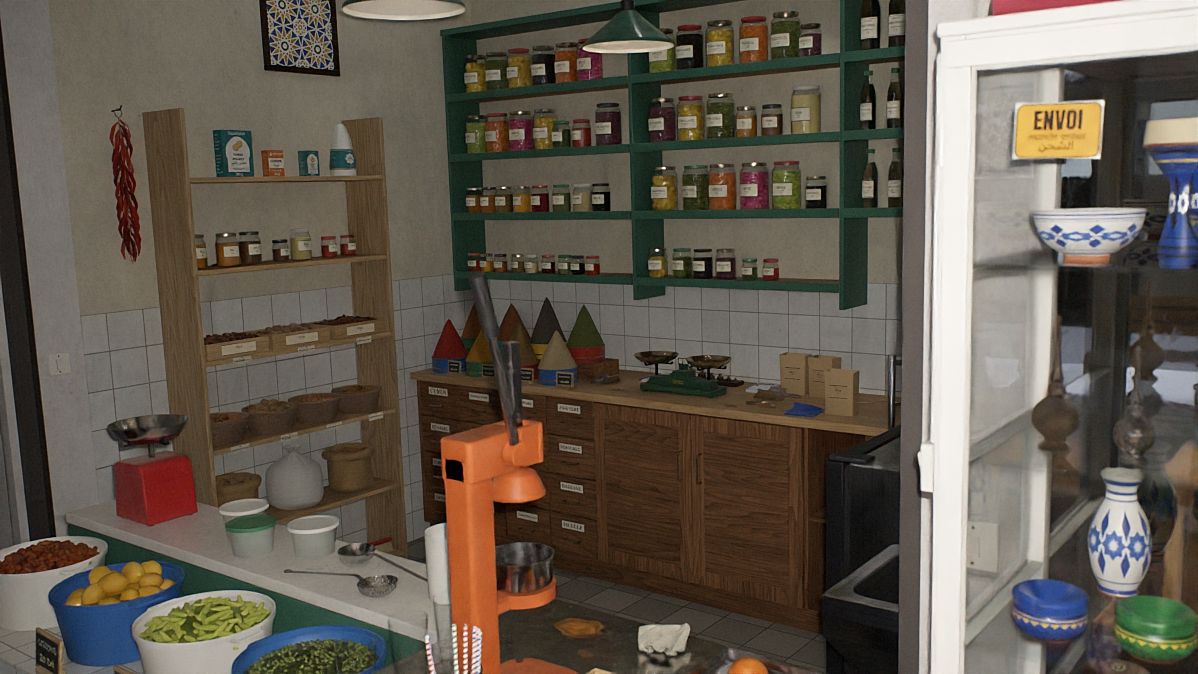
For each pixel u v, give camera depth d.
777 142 4.346
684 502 4.457
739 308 4.836
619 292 5.235
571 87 4.944
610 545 4.728
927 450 1.309
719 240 4.855
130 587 2.562
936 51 1.675
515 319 5.355
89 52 4.014
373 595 2.308
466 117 5.555
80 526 3.001
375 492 4.929
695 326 4.993
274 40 4.640
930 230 1.719
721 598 4.479
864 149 4.333
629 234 5.156
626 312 5.225
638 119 4.804
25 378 3.901
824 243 4.544
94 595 2.510
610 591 4.726
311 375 4.919
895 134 4.044
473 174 5.623
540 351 5.186
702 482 4.388
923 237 1.758
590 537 4.822
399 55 5.219
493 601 1.755
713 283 4.620
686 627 2.045
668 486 4.491
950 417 1.267
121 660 2.491
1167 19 1.077
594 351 5.048
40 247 3.917
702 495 4.397
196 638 2.274
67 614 2.461
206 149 4.425
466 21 5.566
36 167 3.888
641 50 4.034
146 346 4.267
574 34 5.196
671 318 5.069
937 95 1.257
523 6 5.365
